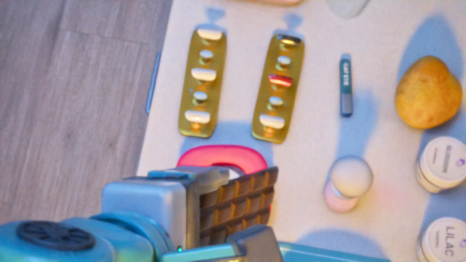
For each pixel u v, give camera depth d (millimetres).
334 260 1079
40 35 2003
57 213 1862
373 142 1139
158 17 2040
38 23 2013
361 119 1149
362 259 1082
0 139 1910
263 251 554
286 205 1101
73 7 2033
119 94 1966
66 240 500
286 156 1124
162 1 2055
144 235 568
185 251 567
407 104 1107
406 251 1091
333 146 1133
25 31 2004
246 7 1194
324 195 1099
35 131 1922
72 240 500
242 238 551
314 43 1183
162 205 594
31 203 1866
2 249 481
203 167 686
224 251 563
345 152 1131
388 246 1092
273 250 556
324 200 1107
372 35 1193
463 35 1203
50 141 1916
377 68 1176
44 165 1897
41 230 503
